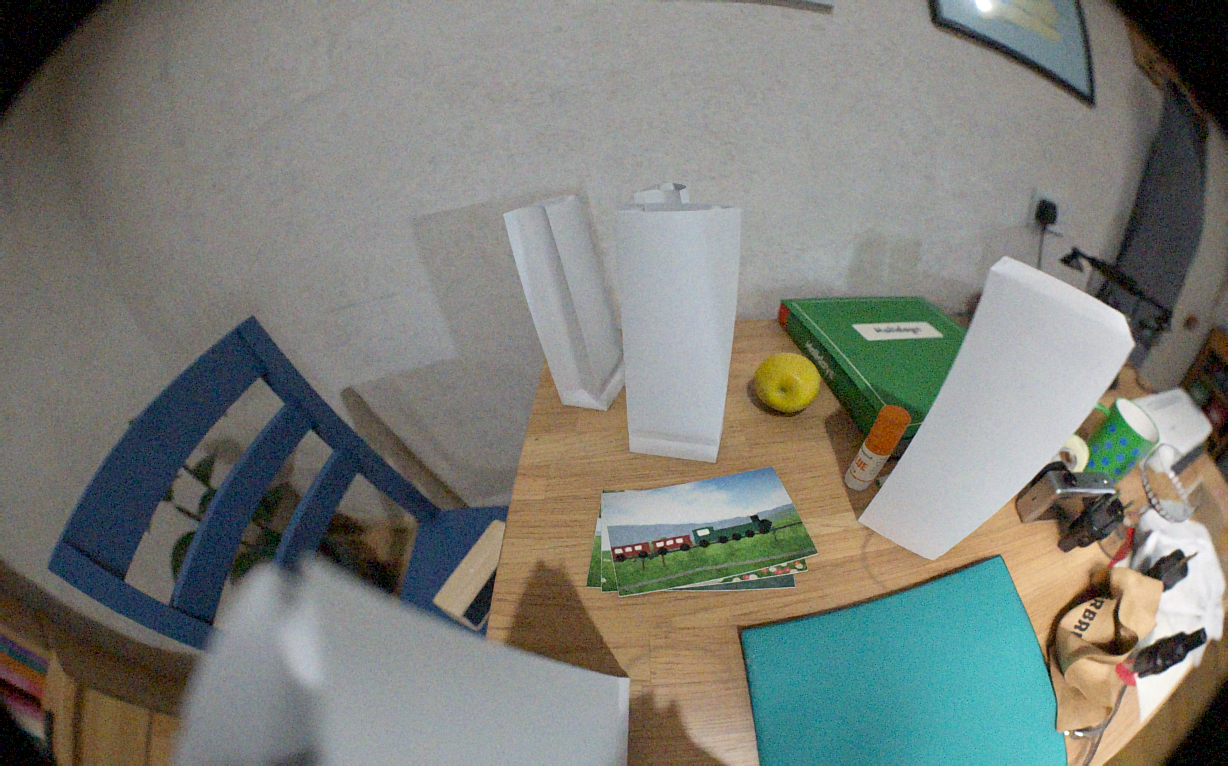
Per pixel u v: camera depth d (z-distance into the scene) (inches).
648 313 10.13
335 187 15.40
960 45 6.47
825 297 20.97
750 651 7.78
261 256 17.86
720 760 5.79
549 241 12.06
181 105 7.50
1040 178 11.21
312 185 15.02
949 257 17.60
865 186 15.31
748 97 12.54
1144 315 11.00
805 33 9.09
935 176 13.82
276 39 6.90
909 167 13.84
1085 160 8.14
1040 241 14.12
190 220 14.41
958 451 6.62
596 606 9.99
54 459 9.86
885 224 16.83
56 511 8.98
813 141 13.89
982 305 4.87
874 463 10.42
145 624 5.04
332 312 21.75
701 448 13.40
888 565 9.24
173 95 6.50
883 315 17.40
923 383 12.90
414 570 22.57
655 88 12.59
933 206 15.30
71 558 3.26
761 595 9.50
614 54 11.20
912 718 5.10
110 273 14.94
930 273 18.72
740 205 17.13
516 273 20.44
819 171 15.13
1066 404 3.92
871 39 8.36
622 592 10.14
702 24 9.59
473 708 2.32
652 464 14.04
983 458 6.08
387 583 38.79
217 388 11.95
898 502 8.89
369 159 14.51
